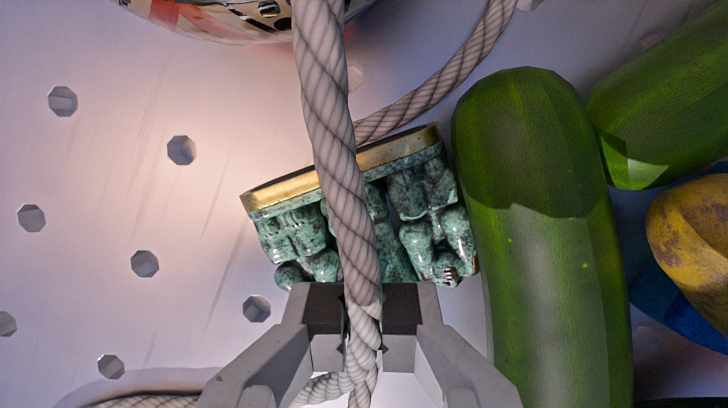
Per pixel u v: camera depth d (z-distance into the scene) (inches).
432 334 3.30
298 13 2.39
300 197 4.58
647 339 6.31
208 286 6.26
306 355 3.59
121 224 6.16
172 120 5.88
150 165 6.00
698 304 4.22
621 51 5.44
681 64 4.09
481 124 3.99
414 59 5.58
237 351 6.41
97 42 5.75
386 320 3.48
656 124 4.00
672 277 4.31
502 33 5.48
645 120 4.05
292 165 5.90
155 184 6.04
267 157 5.90
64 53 5.80
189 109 5.84
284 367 3.31
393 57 5.59
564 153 3.77
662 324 5.46
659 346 6.07
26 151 6.05
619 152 4.25
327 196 3.09
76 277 6.34
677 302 5.06
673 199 4.01
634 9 5.35
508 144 3.87
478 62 5.31
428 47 5.55
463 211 4.92
